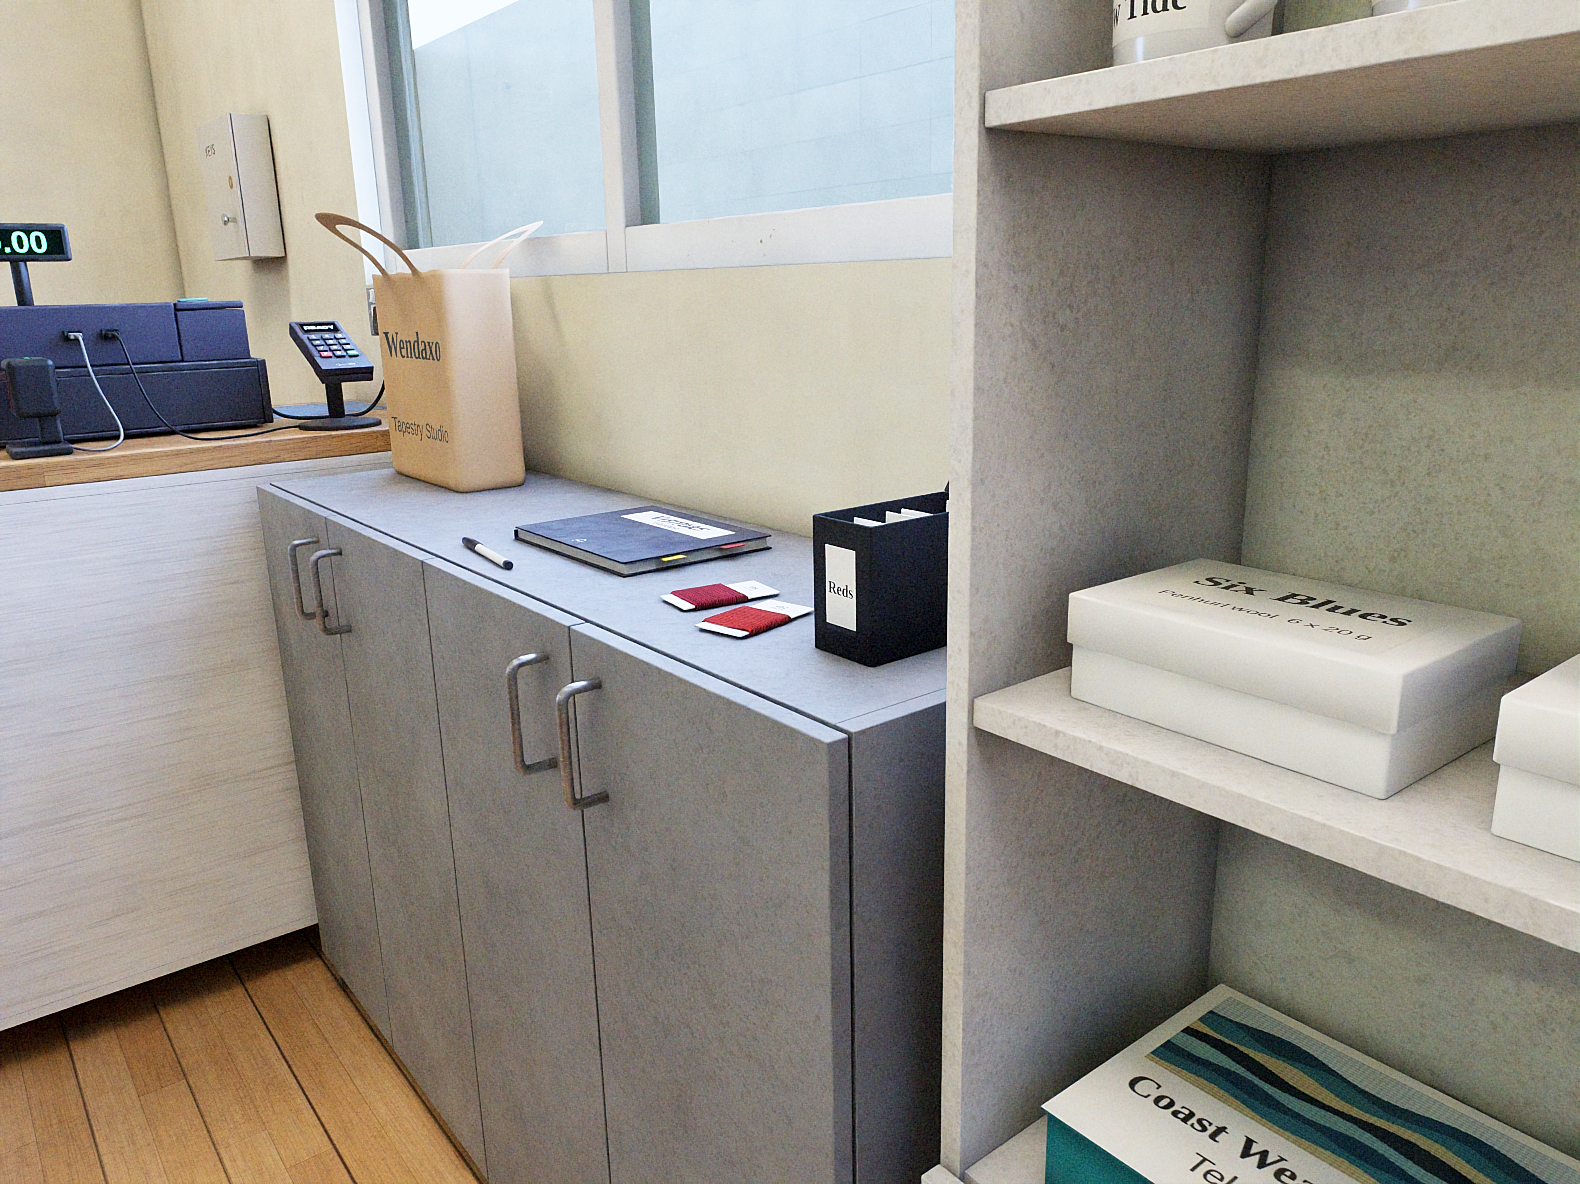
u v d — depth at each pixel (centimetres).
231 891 184.1
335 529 142.9
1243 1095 73.4
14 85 314.1
